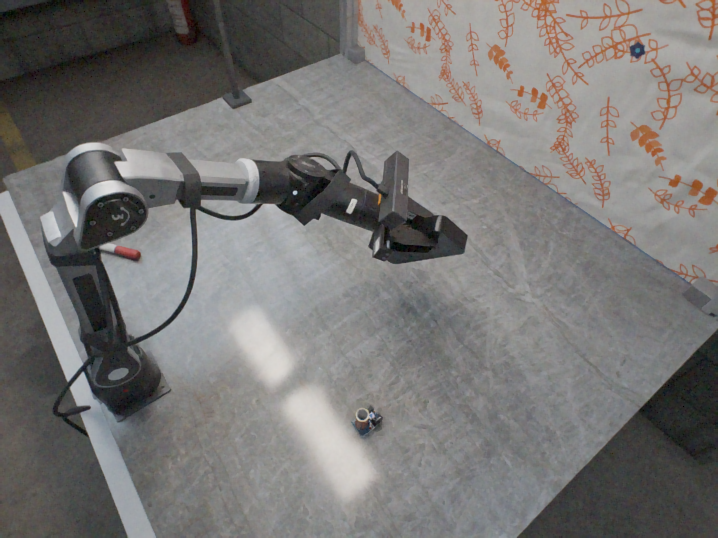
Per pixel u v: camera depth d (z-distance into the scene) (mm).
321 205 645
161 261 927
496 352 812
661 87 780
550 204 1040
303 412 743
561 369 794
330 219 1004
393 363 797
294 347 813
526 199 1049
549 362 802
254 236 971
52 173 1082
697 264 876
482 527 647
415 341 824
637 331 842
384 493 672
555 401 759
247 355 803
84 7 2867
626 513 1432
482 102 1111
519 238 977
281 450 707
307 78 1347
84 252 506
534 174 1088
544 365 798
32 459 1508
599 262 939
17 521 1400
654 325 850
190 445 710
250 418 736
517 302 877
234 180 560
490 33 1001
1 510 1418
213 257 935
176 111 2684
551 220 1010
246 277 906
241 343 817
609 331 841
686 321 857
